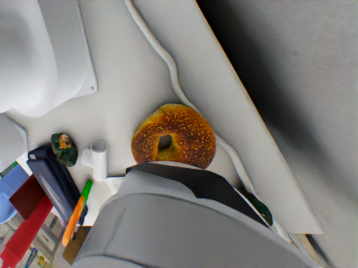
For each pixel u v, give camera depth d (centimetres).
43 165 26.9
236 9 12.9
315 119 12.0
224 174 15.9
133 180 7.5
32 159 29.8
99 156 20.0
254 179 14.7
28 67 10.7
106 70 16.7
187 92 13.9
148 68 14.5
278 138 19.9
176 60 13.1
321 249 31.8
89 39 15.9
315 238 31.1
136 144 16.4
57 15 11.3
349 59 7.6
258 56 13.8
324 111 10.7
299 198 13.6
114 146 21.7
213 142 12.7
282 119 16.3
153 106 16.1
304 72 10.4
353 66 7.6
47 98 13.2
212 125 14.2
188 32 11.8
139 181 7.0
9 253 26.6
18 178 160.2
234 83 12.0
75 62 14.0
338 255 24.8
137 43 13.9
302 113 12.9
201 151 13.1
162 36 12.7
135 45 14.1
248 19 12.3
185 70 13.1
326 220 21.1
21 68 10.1
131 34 13.8
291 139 17.0
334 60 8.2
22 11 10.1
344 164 12.0
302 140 15.2
